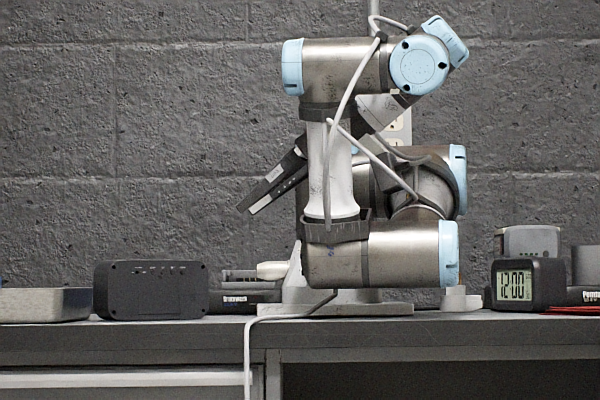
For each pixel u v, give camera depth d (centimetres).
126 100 247.4
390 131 242.0
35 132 247.0
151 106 247.4
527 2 248.6
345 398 235.0
